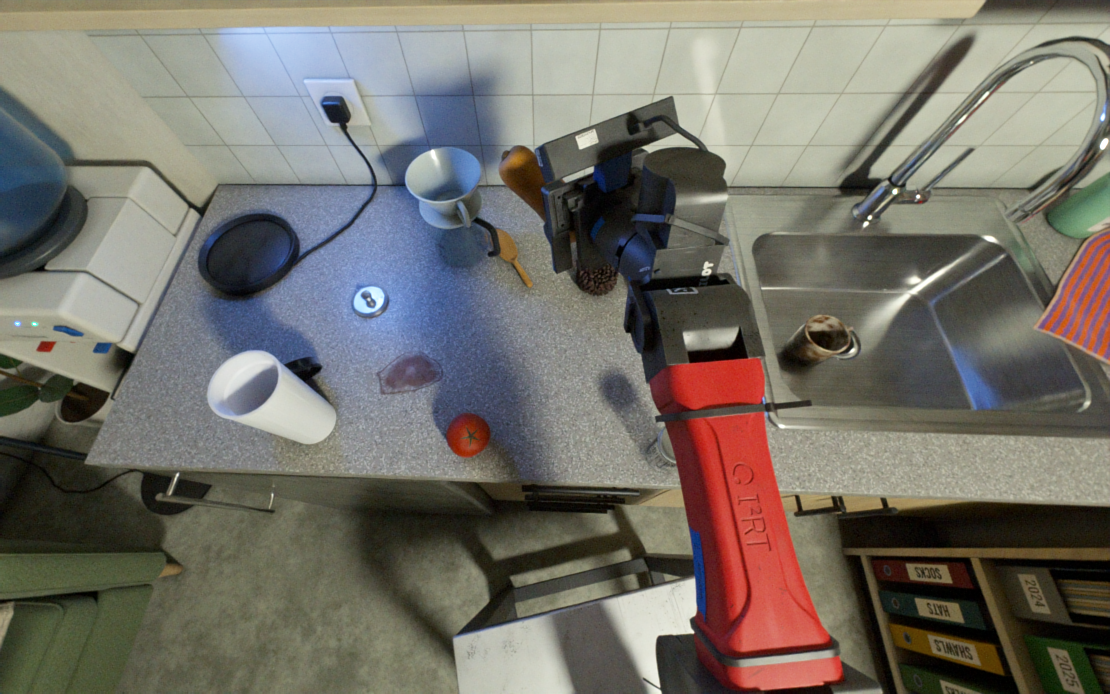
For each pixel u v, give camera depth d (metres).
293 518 1.467
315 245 0.845
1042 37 0.607
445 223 0.704
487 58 0.665
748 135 0.768
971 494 0.606
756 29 0.613
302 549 1.424
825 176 0.842
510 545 1.408
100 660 1.108
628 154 0.366
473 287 0.789
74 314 0.696
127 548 1.188
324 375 0.721
